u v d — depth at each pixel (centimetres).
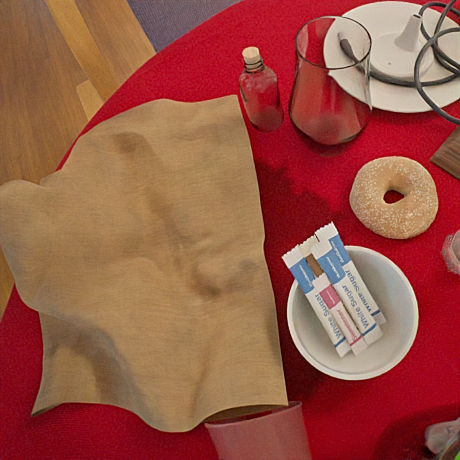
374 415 30.5
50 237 31.6
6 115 140.7
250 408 27.9
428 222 37.5
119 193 38.8
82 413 29.7
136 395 27.8
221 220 39.1
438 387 31.6
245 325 32.8
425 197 38.1
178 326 32.5
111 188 38.3
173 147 42.4
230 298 35.4
